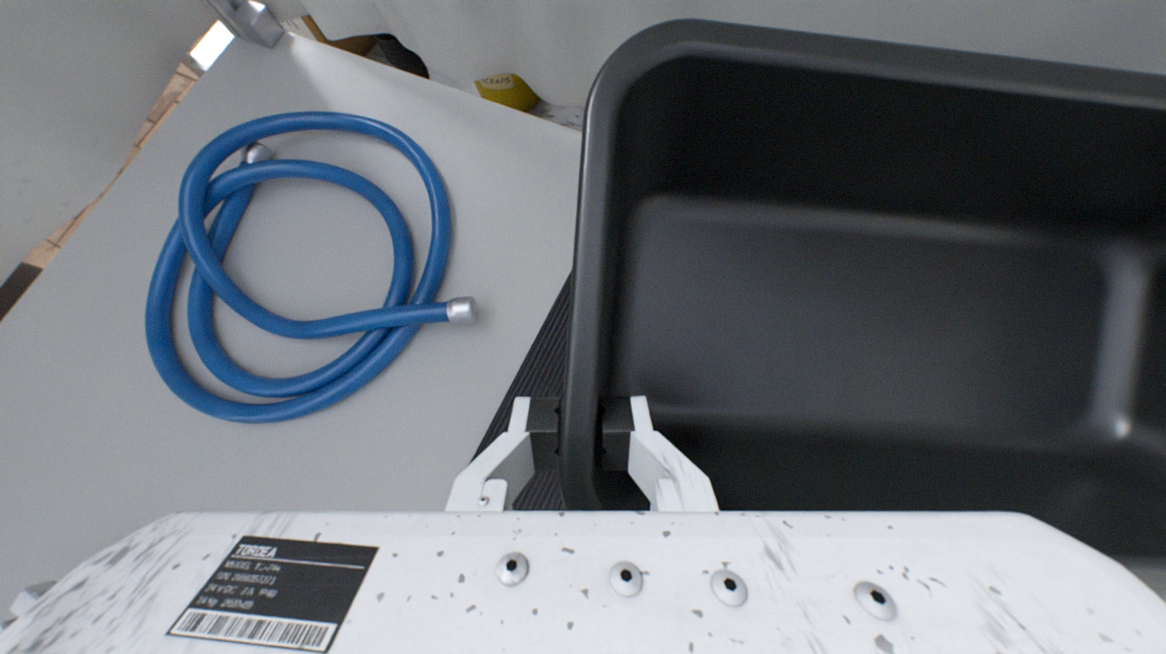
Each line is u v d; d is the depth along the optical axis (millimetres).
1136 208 168
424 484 293
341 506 295
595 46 309
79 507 316
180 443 321
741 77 114
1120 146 132
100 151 387
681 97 122
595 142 106
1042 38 186
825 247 183
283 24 1043
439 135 373
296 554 77
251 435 316
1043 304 191
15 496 324
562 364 301
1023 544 73
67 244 385
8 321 369
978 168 148
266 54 424
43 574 305
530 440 115
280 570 74
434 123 377
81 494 318
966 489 154
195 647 65
